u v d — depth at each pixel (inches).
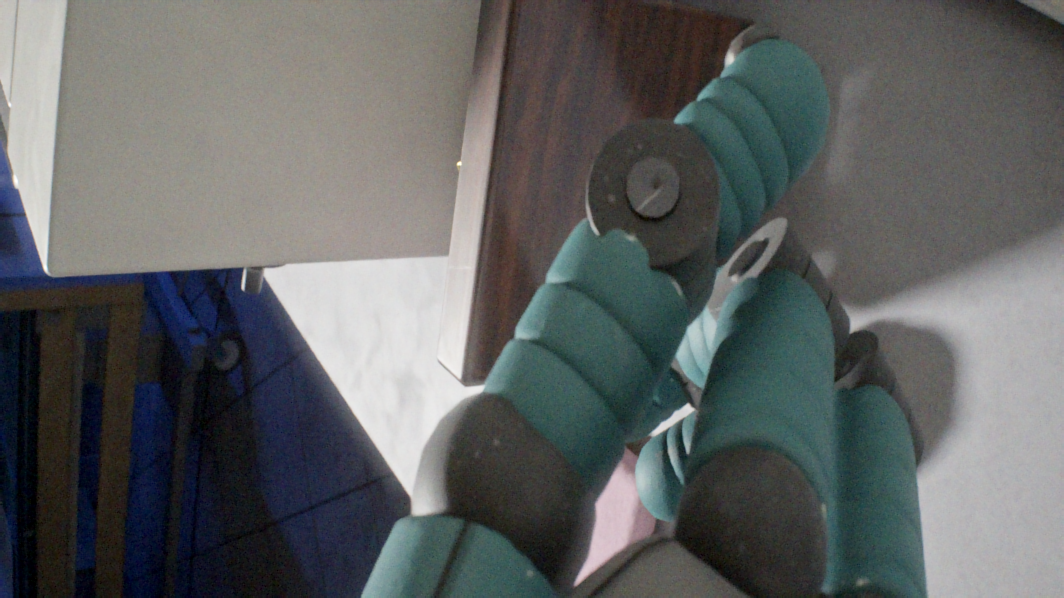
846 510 3.81
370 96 15.50
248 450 109.05
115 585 102.44
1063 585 10.64
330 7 14.39
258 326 105.36
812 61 4.08
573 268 3.81
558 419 3.57
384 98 15.70
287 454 101.07
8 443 93.80
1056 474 10.73
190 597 127.73
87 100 12.45
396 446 21.99
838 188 13.08
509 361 3.73
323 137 15.23
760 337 3.86
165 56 12.97
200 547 123.30
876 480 3.91
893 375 4.65
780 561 3.04
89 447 166.80
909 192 12.23
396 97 15.84
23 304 82.64
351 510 90.91
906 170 12.25
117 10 12.25
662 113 12.11
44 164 12.87
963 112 11.57
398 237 17.05
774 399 3.50
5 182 96.58
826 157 13.20
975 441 11.59
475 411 3.62
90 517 158.65
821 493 3.37
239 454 111.17
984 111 11.34
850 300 13.00
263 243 15.27
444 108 16.58
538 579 3.33
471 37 16.34
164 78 13.09
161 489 134.69
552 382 3.61
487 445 3.52
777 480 3.14
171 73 13.13
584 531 3.60
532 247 11.39
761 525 3.06
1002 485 11.30
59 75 12.13
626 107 11.72
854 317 12.96
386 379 22.20
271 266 16.96
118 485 97.87
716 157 3.92
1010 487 11.22
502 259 11.16
